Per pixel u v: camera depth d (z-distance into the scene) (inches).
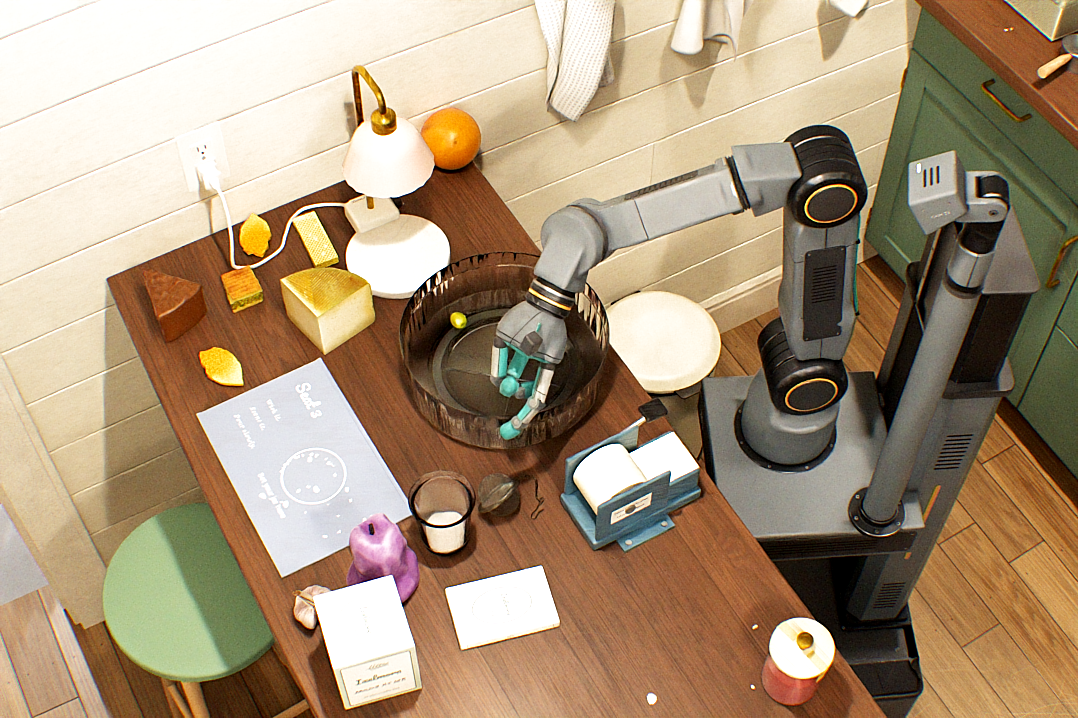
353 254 83.15
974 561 111.74
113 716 103.14
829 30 102.81
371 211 84.66
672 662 67.75
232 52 76.00
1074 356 106.21
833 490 82.49
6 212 75.29
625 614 69.41
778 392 78.02
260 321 80.92
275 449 75.30
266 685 105.15
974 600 109.49
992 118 104.17
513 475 74.50
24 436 88.23
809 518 81.31
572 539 72.09
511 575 70.17
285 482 74.01
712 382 87.42
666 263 114.27
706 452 86.12
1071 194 99.14
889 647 96.17
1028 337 110.94
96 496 97.58
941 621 108.39
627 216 67.20
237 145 81.22
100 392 90.11
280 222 85.74
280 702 104.29
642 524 72.23
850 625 96.97
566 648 68.25
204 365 78.46
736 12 89.84
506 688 66.91
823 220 67.26
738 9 89.83
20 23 67.07
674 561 71.27
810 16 100.41
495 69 87.93
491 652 68.11
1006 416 120.75
